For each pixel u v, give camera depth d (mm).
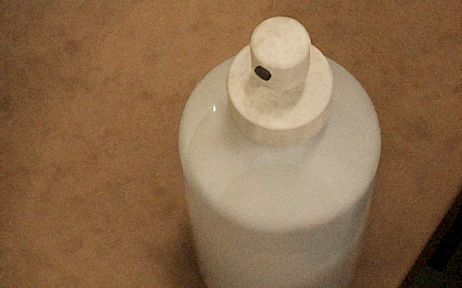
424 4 500
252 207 353
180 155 369
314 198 353
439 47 489
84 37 500
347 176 356
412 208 454
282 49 319
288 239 360
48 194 465
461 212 1127
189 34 498
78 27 503
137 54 494
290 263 378
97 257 451
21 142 477
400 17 497
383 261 444
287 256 372
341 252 388
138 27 501
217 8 504
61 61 495
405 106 476
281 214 352
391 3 501
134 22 502
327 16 499
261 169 352
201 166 361
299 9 502
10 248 454
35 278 448
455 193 457
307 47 320
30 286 446
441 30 493
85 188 465
